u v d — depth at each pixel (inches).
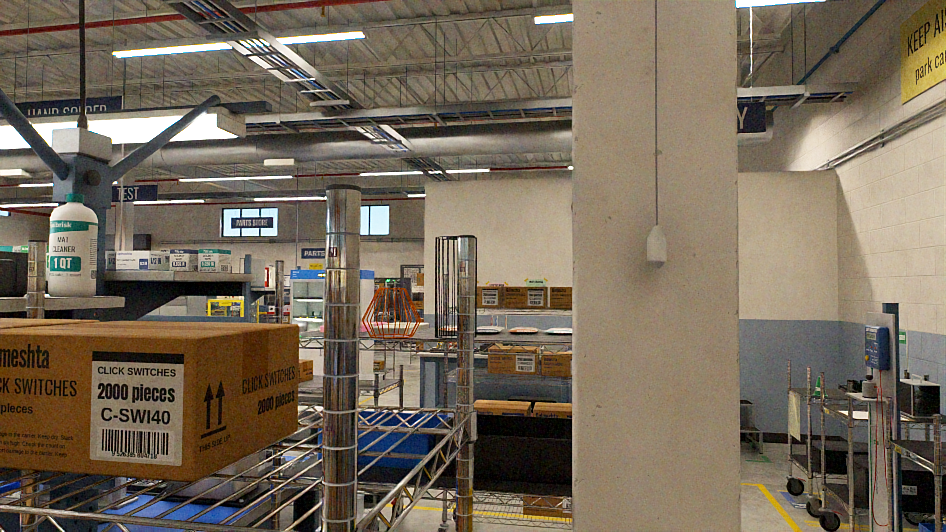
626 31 30.48
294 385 28.61
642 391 29.72
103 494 20.35
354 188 17.39
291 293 337.20
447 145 310.98
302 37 198.94
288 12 270.89
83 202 50.69
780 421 237.82
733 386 28.90
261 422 25.75
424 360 239.96
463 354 33.78
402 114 229.77
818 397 162.54
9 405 22.93
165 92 373.66
